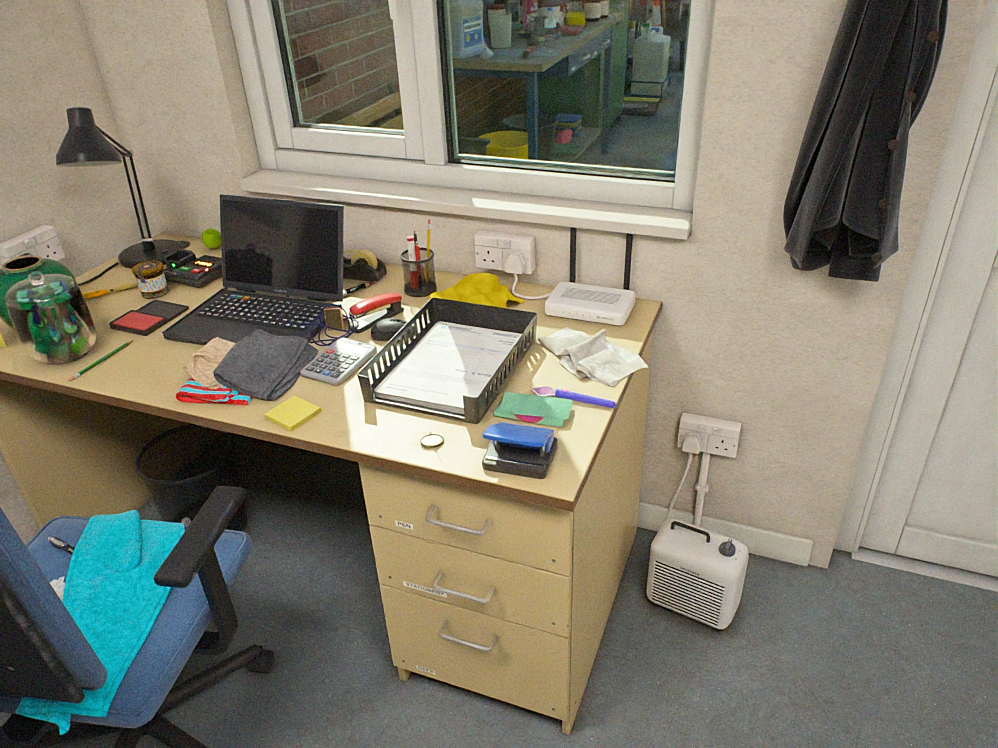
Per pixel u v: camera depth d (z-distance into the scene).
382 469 1.434
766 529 2.078
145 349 1.724
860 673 1.803
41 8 1.901
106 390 1.587
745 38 1.484
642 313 1.785
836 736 1.676
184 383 1.600
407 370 1.573
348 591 2.063
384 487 1.459
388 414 1.481
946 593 1.991
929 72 1.330
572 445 1.381
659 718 1.724
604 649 1.881
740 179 1.624
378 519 1.516
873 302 1.658
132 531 1.594
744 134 1.575
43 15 1.908
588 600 1.630
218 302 1.860
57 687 1.143
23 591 1.040
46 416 2.007
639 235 1.771
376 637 1.934
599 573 1.707
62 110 1.998
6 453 1.926
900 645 1.864
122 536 1.589
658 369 1.939
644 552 2.144
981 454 1.868
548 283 1.924
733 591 1.817
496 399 1.511
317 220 1.799
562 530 1.347
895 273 1.611
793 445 1.913
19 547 1.006
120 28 1.989
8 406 1.902
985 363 1.752
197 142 2.091
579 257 1.855
